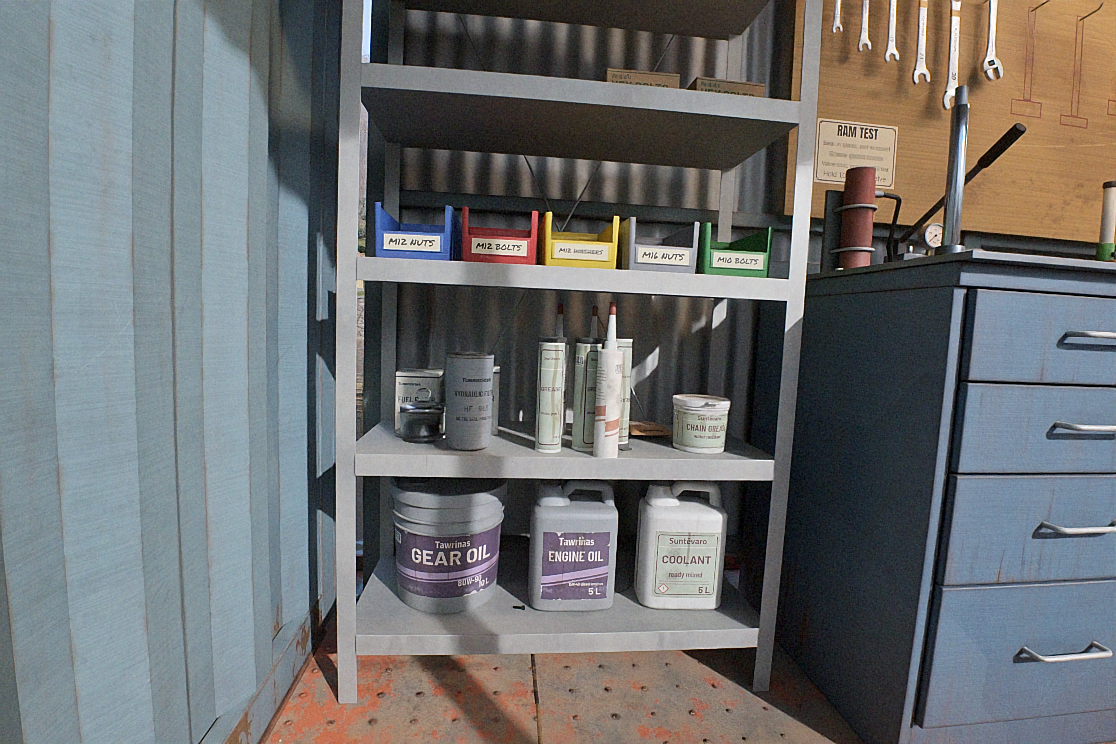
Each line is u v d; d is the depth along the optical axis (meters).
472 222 1.449
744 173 1.508
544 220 1.052
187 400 0.755
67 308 0.523
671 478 1.054
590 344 1.102
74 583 0.543
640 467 1.046
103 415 0.561
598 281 1.004
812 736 0.996
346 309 0.968
